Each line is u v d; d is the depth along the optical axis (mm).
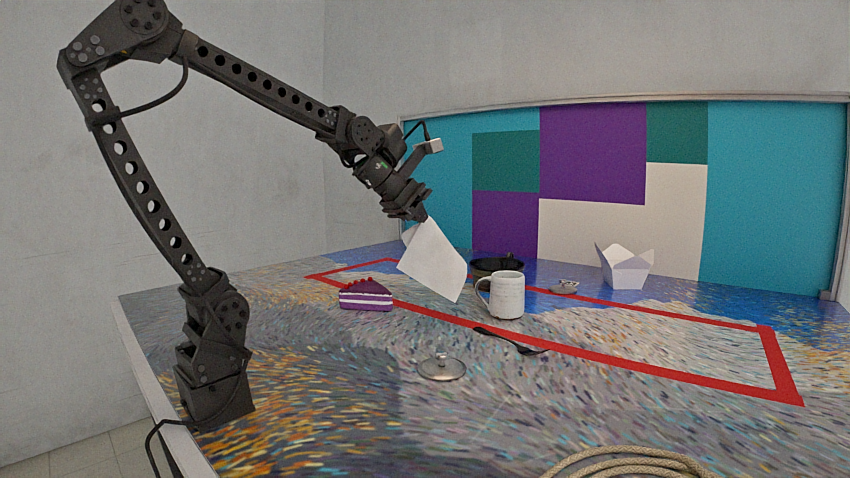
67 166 1259
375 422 489
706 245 1066
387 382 597
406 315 899
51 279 1241
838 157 765
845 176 753
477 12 1554
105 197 1412
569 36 1324
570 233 1378
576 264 1367
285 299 1002
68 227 1289
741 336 670
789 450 336
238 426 455
